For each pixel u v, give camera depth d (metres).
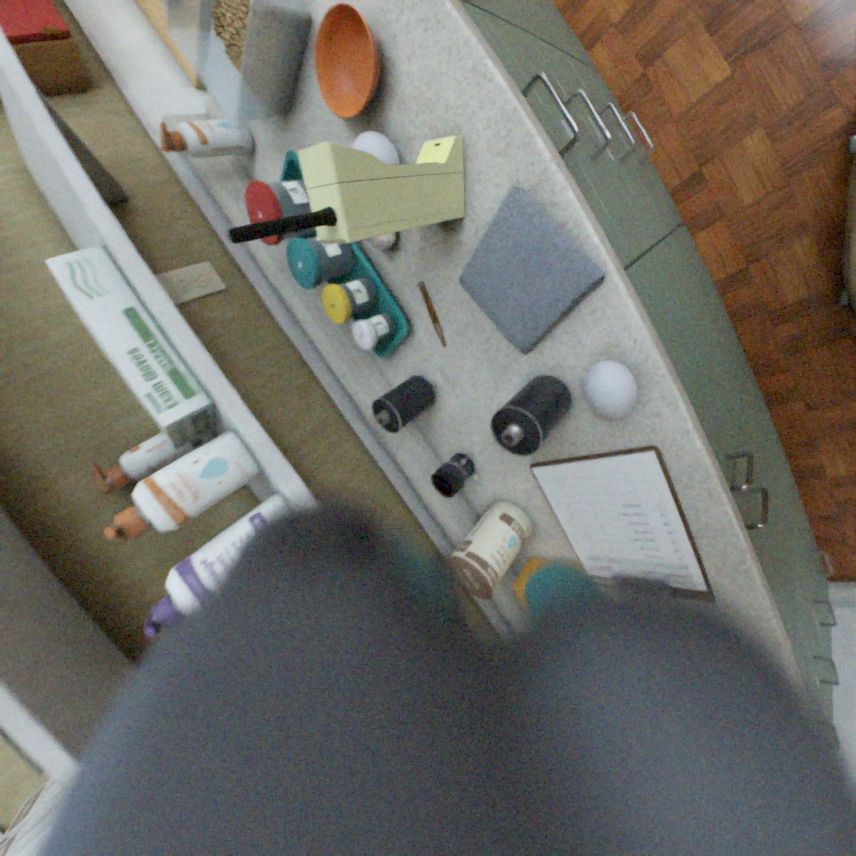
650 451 0.456
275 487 0.439
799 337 0.861
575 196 0.357
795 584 0.705
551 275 0.400
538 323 0.447
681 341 0.544
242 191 0.681
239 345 0.658
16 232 0.480
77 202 0.353
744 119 0.699
